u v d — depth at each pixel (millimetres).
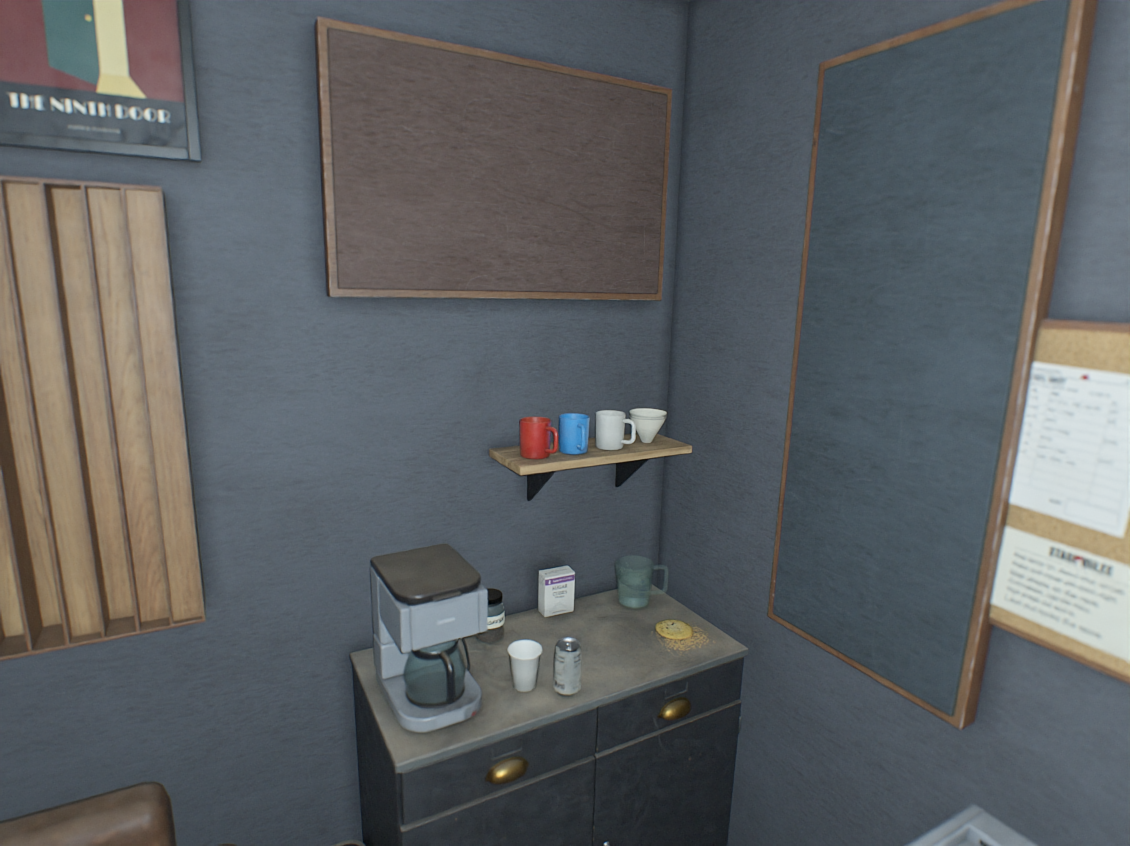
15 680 1324
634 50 1730
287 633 1584
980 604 1174
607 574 2039
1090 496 1030
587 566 1994
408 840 1322
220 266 1362
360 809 1777
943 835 1085
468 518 1764
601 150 1679
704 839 1799
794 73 1494
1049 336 1064
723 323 1772
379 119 1405
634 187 1748
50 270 1127
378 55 1379
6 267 1176
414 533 1696
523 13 1566
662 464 2060
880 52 1246
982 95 1091
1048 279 1059
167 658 1461
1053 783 1131
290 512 1532
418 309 1585
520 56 1584
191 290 1345
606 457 1700
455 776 1348
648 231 1797
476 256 1573
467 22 1507
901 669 1320
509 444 1780
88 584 1278
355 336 1525
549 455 1678
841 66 1324
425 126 1455
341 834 1763
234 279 1380
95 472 1287
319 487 1553
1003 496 1126
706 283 1818
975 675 1208
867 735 1470
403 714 1365
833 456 1426
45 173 1192
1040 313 1067
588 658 1661
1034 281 1053
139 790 1342
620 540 2037
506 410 1755
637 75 1749
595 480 1945
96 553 1278
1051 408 1069
